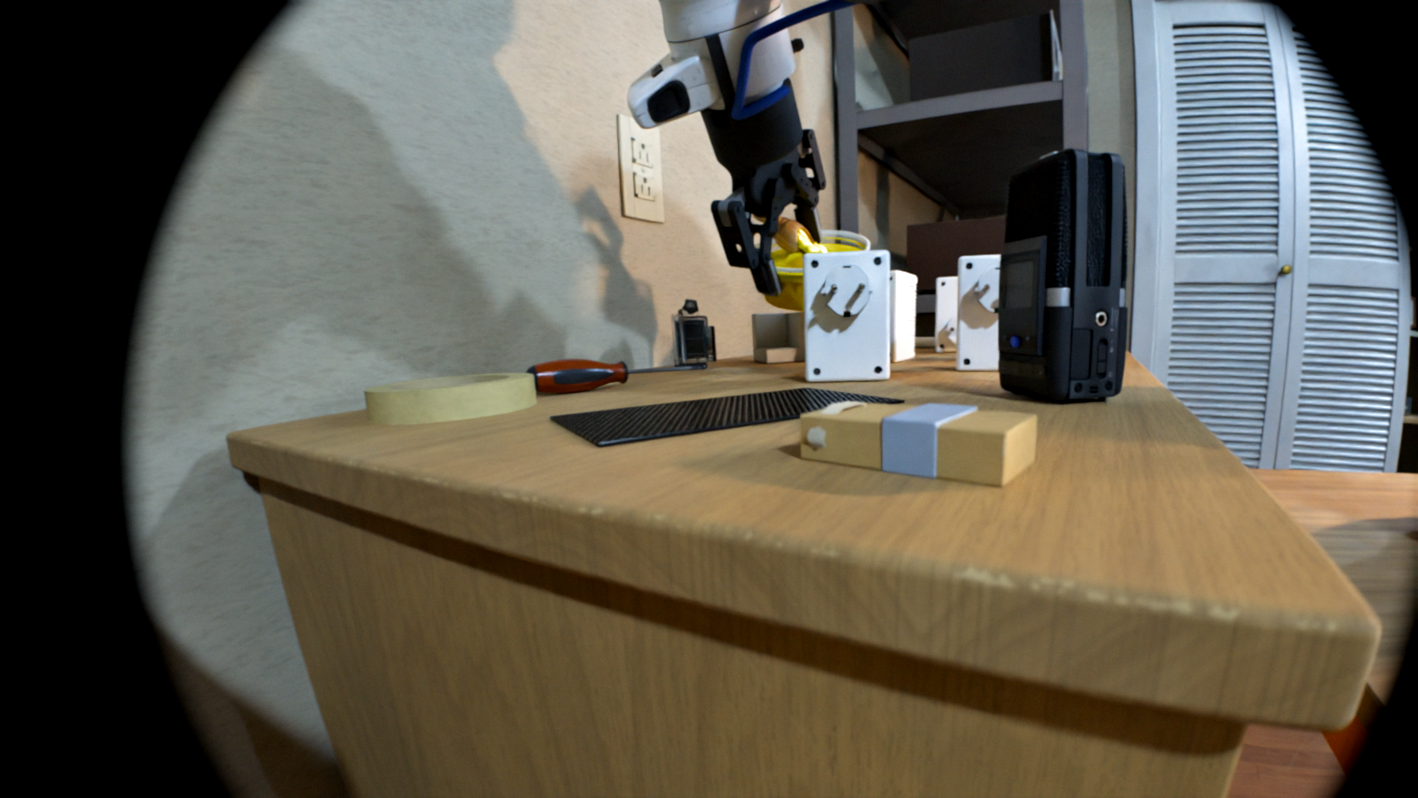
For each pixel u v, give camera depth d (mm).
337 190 380
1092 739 118
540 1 512
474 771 260
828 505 149
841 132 1105
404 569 250
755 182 455
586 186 592
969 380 426
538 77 523
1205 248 1868
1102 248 285
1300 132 1631
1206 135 1794
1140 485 156
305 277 368
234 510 338
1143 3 1728
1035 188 294
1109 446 203
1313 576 95
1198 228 1872
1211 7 1667
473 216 482
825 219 1122
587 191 594
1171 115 1824
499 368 520
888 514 141
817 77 1050
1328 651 81
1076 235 278
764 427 264
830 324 434
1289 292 1761
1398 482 423
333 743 374
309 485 253
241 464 307
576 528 161
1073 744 120
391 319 428
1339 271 1667
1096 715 117
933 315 1932
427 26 419
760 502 154
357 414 367
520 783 240
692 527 141
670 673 176
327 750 392
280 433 302
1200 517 129
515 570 205
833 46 1104
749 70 383
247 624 345
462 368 487
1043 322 294
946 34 1022
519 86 506
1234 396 1918
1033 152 1348
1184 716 108
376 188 406
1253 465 1920
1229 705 90
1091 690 102
